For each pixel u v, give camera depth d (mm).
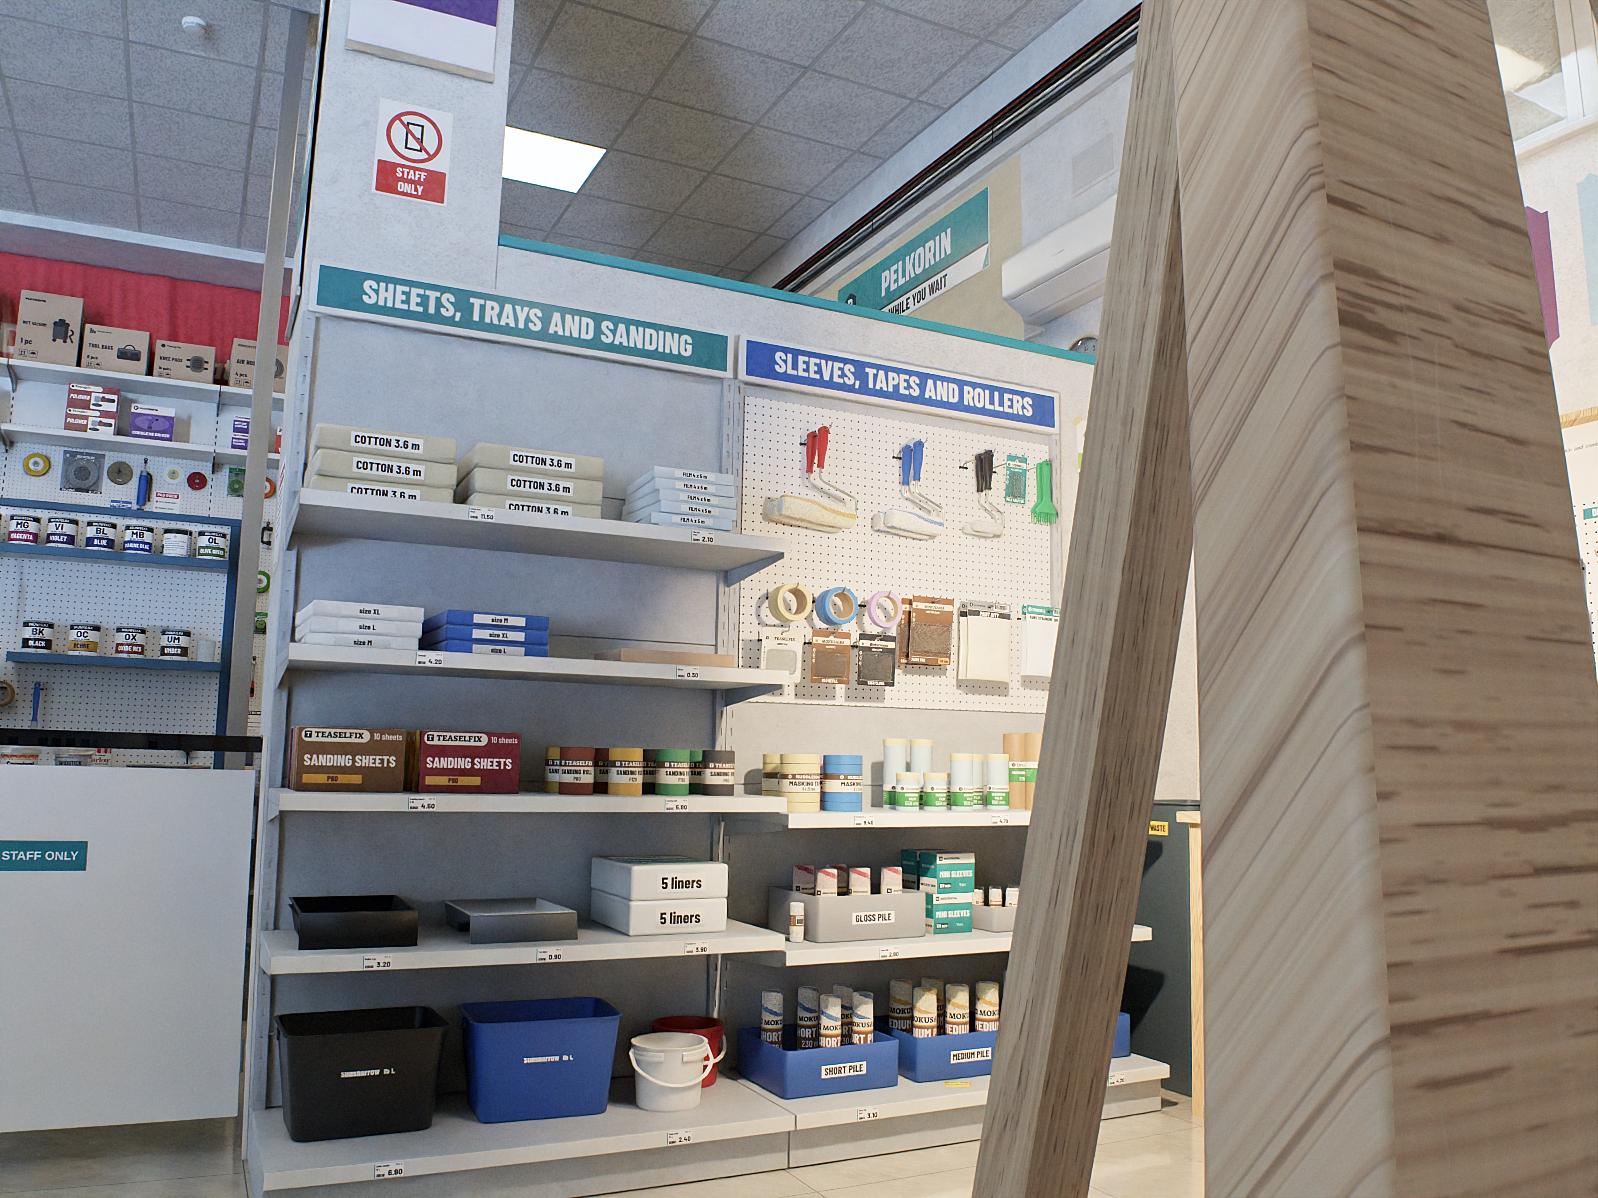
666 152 6625
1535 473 126
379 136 3249
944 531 3873
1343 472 112
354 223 3199
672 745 3396
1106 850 340
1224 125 137
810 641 3615
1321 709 107
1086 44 5130
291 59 5280
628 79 5900
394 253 3238
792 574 3612
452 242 3313
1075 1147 350
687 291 3618
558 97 6068
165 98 6046
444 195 3314
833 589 3488
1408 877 101
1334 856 102
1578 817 114
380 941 2673
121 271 8031
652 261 8100
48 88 5926
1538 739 114
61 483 7709
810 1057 3078
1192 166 140
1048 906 346
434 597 3148
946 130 6143
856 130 6360
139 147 6547
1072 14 5261
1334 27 133
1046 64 5411
